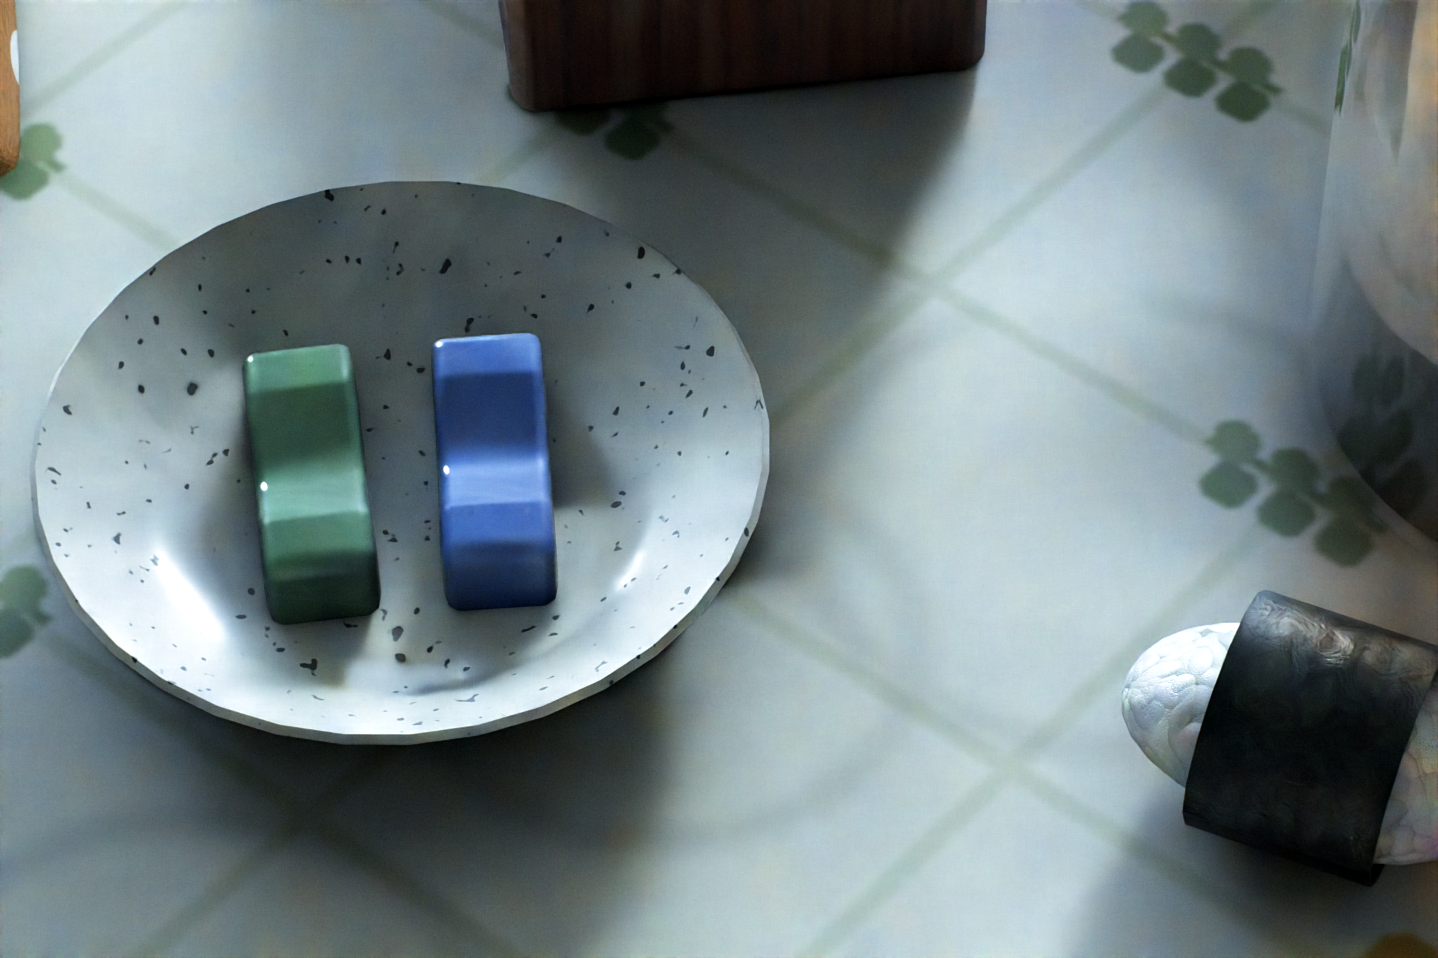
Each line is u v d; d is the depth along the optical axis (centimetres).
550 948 55.3
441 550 57.6
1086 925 55.4
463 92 65.8
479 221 61.8
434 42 66.5
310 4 67.1
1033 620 58.8
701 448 59.3
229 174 64.6
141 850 56.3
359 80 66.0
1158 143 64.9
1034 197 64.2
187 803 56.8
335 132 65.2
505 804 56.8
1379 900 55.6
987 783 57.0
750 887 55.9
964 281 63.0
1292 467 60.6
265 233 61.6
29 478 60.7
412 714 56.2
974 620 58.8
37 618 59.0
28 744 57.5
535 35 64.1
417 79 66.0
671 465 59.5
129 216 64.1
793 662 58.3
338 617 58.1
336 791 57.0
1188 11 66.8
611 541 59.0
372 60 66.3
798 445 60.9
